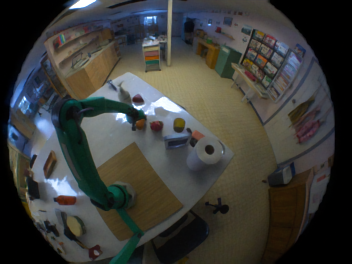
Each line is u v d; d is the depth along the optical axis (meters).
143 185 0.523
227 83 2.300
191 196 0.512
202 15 2.185
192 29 3.403
